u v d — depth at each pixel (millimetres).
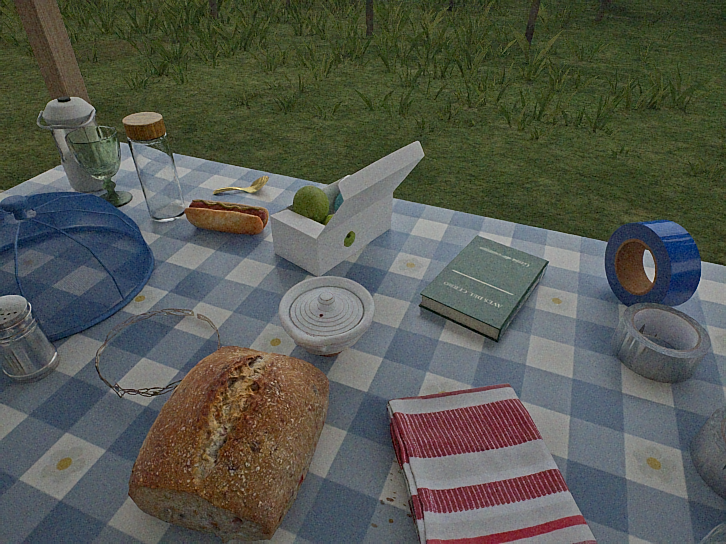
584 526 454
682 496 494
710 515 479
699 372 627
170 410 467
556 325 694
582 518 461
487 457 514
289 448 451
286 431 456
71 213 701
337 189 897
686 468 519
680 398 593
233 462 426
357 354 644
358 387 600
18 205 664
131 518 468
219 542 452
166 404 483
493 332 663
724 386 609
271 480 431
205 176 1057
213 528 430
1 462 513
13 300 572
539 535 450
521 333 680
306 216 778
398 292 749
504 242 865
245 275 777
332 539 455
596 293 754
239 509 416
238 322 690
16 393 585
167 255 818
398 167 723
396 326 688
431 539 441
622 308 726
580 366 633
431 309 714
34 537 453
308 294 636
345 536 458
